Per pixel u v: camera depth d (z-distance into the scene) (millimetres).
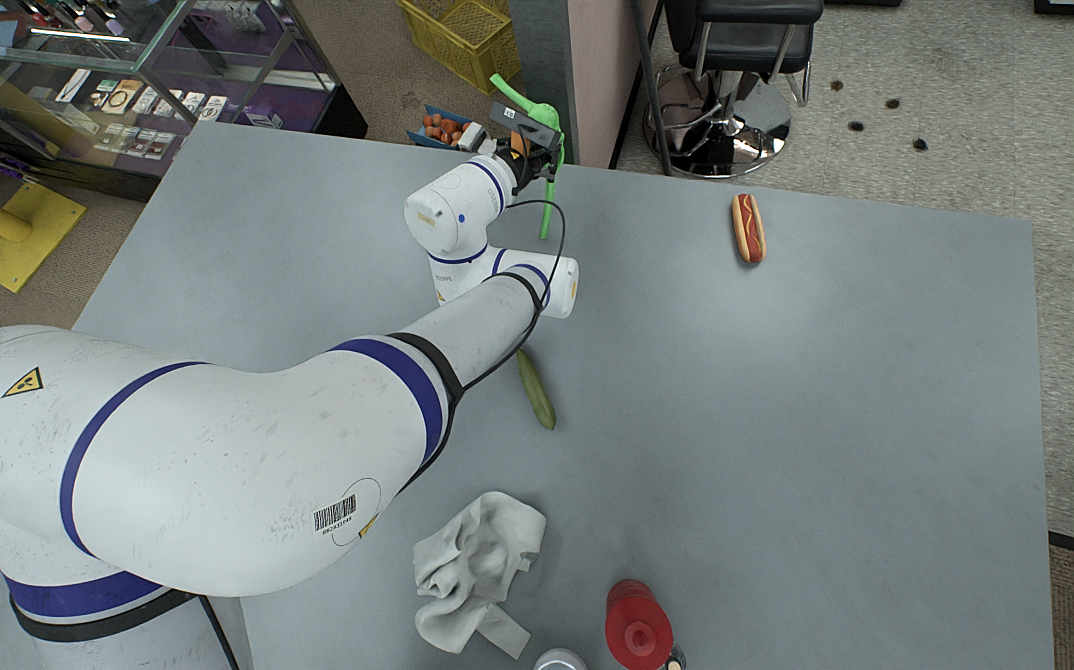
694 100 2000
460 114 2231
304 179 1170
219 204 1186
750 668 696
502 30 2046
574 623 751
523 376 874
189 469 225
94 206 2409
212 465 227
